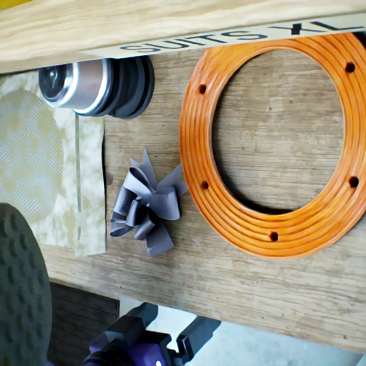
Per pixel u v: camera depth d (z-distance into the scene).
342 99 0.593
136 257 0.814
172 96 0.771
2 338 0.092
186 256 0.756
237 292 0.704
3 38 0.250
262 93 0.681
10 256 0.102
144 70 0.784
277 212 0.668
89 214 0.864
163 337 0.748
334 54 0.599
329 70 0.603
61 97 0.728
